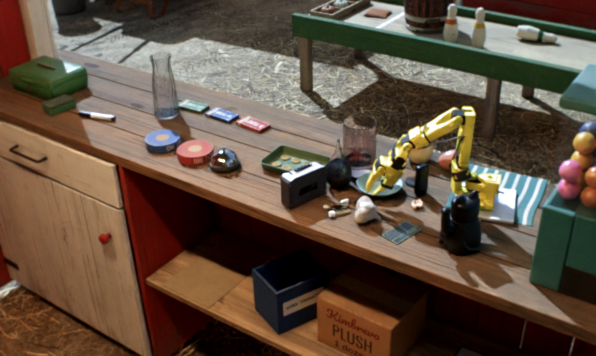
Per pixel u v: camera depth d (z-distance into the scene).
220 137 2.135
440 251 1.614
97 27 5.919
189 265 2.364
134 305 2.370
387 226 1.708
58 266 2.584
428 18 4.116
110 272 2.367
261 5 6.291
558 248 1.426
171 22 5.955
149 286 2.338
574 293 1.449
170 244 2.371
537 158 3.776
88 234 2.341
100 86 2.509
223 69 4.989
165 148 2.052
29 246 2.658
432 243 1.642
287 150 2.027
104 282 2.424
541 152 3.832
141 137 2.151
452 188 1.759
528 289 1.486
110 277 2.382
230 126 2.198
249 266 2.353
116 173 2.106
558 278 1.457
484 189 1.731
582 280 1.425
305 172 1.772
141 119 2.261
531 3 5.660
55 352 2.600
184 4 6.400
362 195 1.832
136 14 6.192
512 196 1.785
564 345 1.892
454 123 1.641
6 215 2.661
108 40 5.617
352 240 1.662
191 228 2.442
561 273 1.448
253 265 2.355
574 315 1.409
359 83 4.707
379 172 1.722
